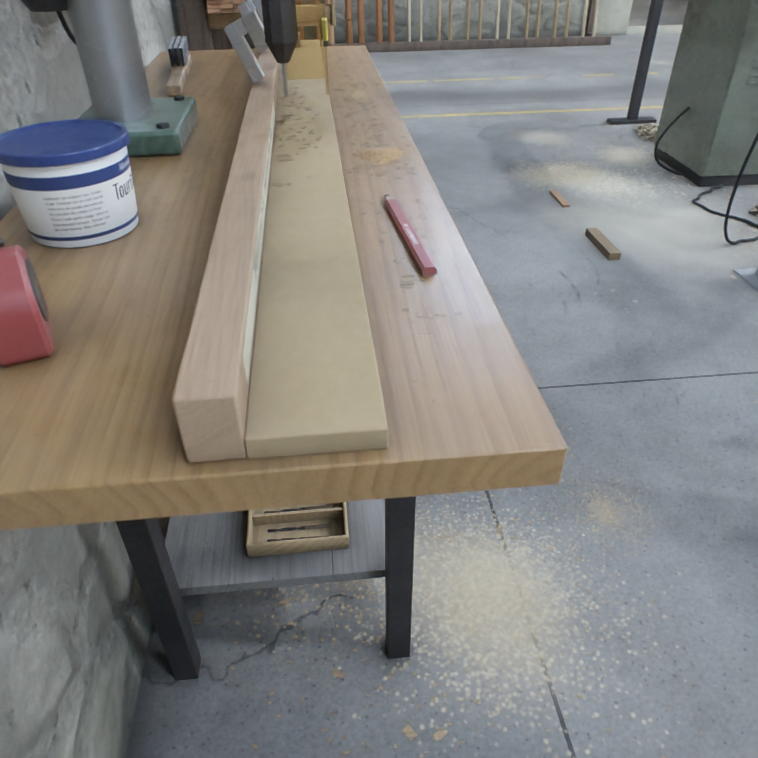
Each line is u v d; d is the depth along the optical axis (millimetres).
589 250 2458
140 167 750
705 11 2826
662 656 1130
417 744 1017
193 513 356
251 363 399
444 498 1438
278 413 358
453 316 470
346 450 353
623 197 2896
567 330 1998
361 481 355
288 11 768
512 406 385
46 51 891
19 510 342
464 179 3111
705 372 1811
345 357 402
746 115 2791
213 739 1026
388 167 740
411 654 1139
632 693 1078
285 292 471
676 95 3094
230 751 1011
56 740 777
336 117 919
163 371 418
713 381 1777
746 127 2823
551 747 1011
